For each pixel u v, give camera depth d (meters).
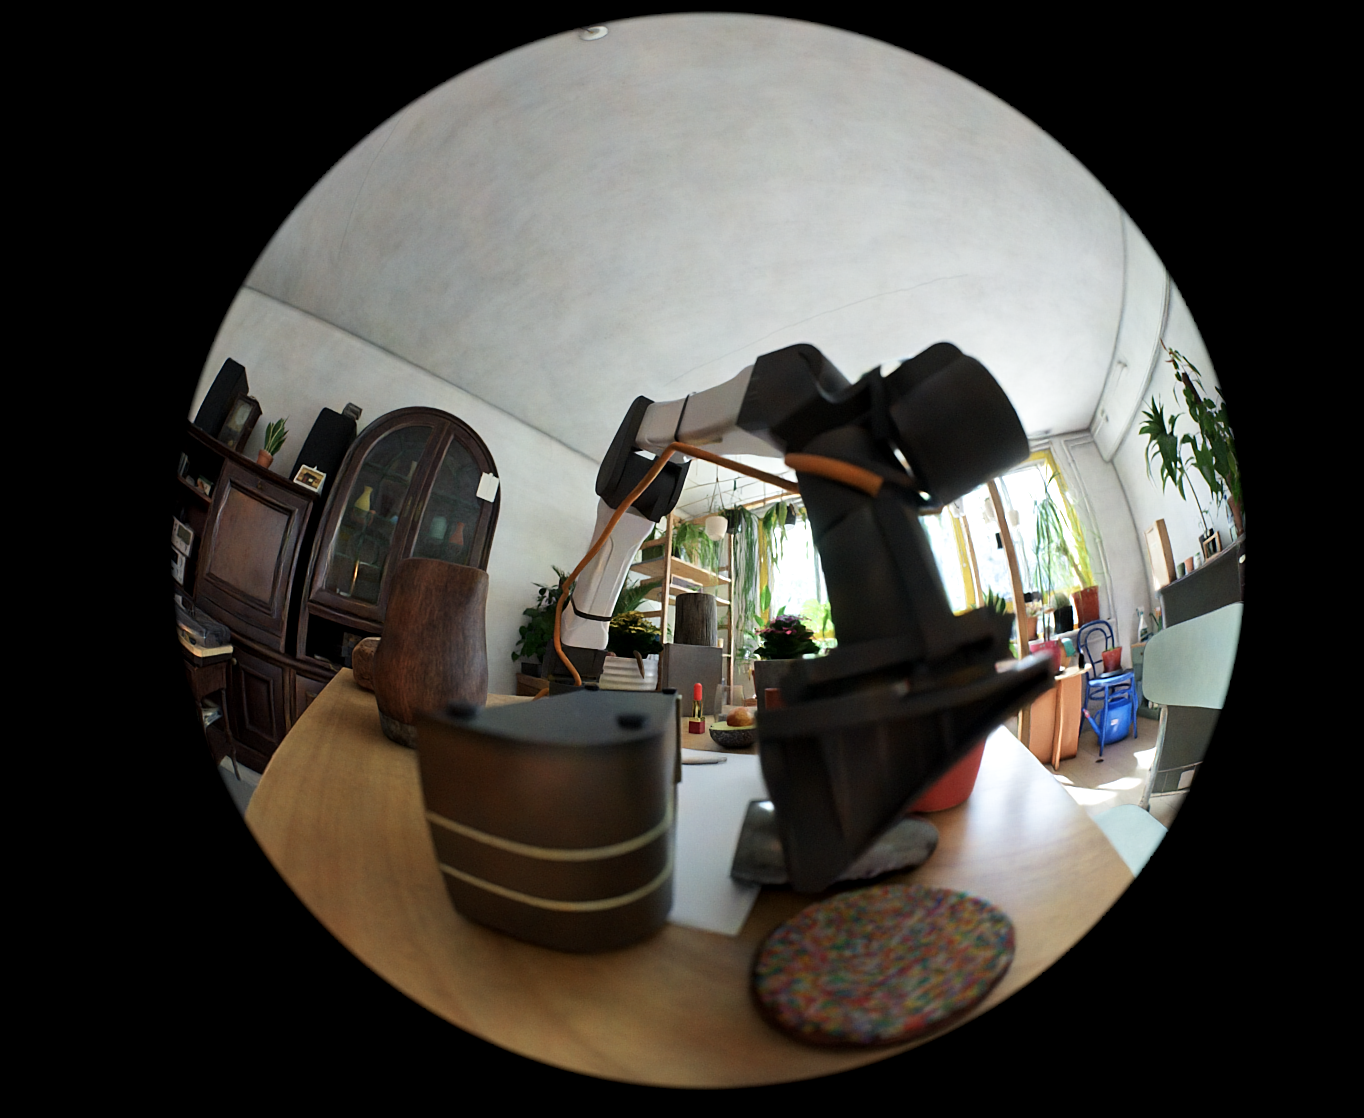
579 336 1.522
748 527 2.370
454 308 1.138
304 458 0.674
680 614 0.821
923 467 0.118
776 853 0.094
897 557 0.111
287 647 0.516
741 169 0.682
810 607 2.740
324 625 0.865
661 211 0.881
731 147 0.580
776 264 1.131
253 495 0.370
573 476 2.519
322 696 0.164
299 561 0.643
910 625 0.106
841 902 0.067
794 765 0.103
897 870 0.080
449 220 0.630
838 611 0.133
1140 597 0.938
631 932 0.055
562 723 0.099
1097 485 1.387
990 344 1.237
